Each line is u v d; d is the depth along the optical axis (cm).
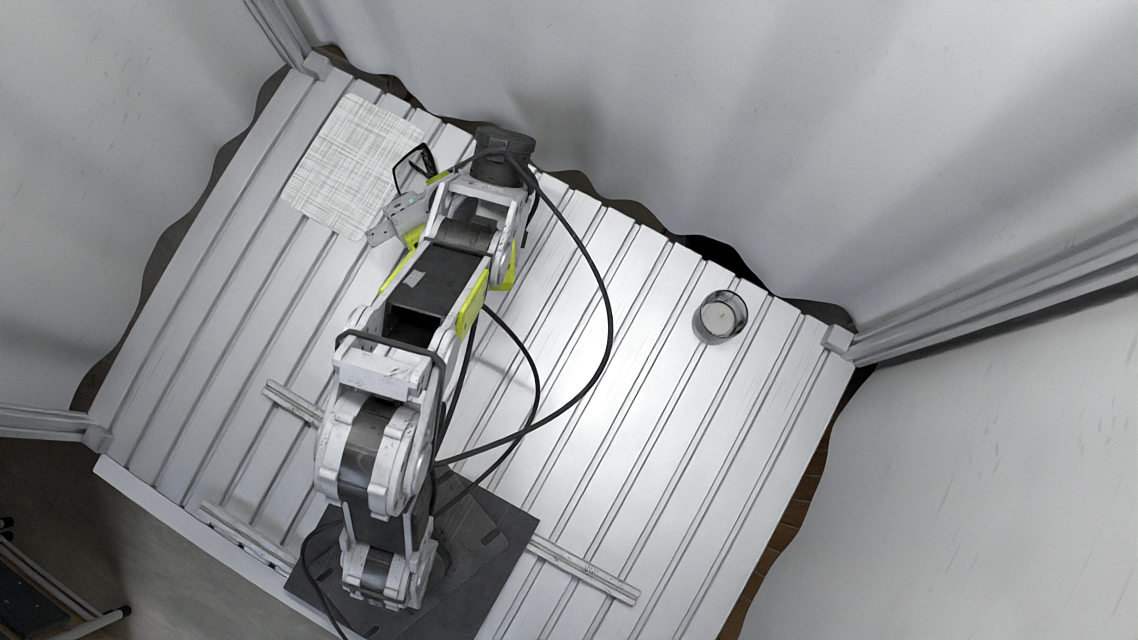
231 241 104.3
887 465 80.1
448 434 100.3
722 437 100.2
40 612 151.9
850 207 71.0
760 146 72.9
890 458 79.8
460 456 67.6
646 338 102.1
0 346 80.9
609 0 61.8
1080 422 48.5
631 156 89.6
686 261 103.7
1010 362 62.8
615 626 96.6
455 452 100.0
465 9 77.9
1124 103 40.4
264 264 103.8
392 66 104.7
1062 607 41.6
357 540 76.8
